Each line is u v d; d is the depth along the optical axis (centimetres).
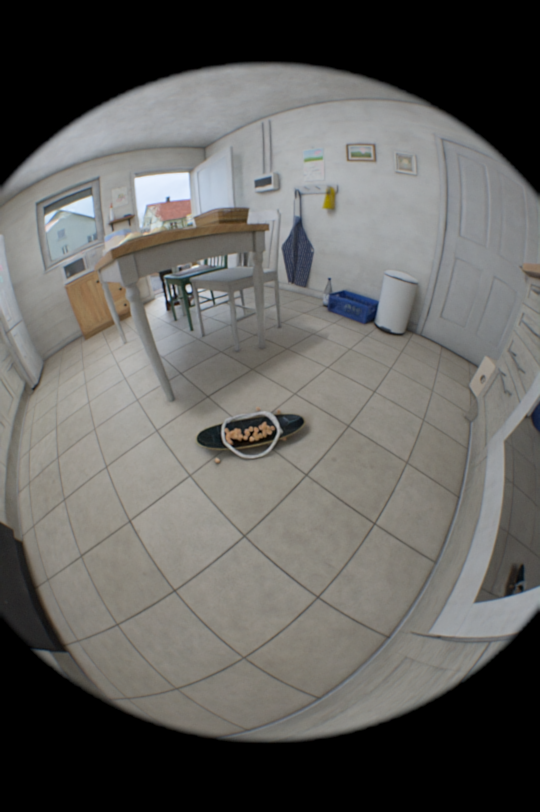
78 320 162.0
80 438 82.8
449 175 39.8
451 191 50.9
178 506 63.0
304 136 80.5
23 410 96.1
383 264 139.8
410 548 47.0
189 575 46.2
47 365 153.9
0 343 63.7
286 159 113.4
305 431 84.9
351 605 37.6
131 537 52.8
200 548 53.0
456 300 109.4
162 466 74.2
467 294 98.7
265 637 32.3
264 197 164.4
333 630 32.2
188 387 107.4
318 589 43.0
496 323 88.6
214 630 33.4
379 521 56.1
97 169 70.6
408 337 147.1
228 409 95.2
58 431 85.6
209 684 16.5
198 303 130.6
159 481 69.5
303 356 124.5
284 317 168.5
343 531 55.5
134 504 61.9
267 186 144.0
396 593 37.0
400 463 70.7
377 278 152.2
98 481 66.9
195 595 41.6
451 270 98.3
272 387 104.8
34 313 128.4
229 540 55.3
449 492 57.8
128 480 68.8
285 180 135.1
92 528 52.0
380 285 154.3
